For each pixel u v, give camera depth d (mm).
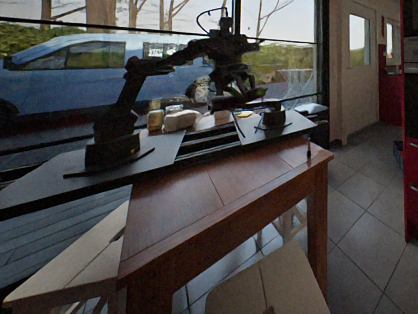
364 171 1807
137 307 360
